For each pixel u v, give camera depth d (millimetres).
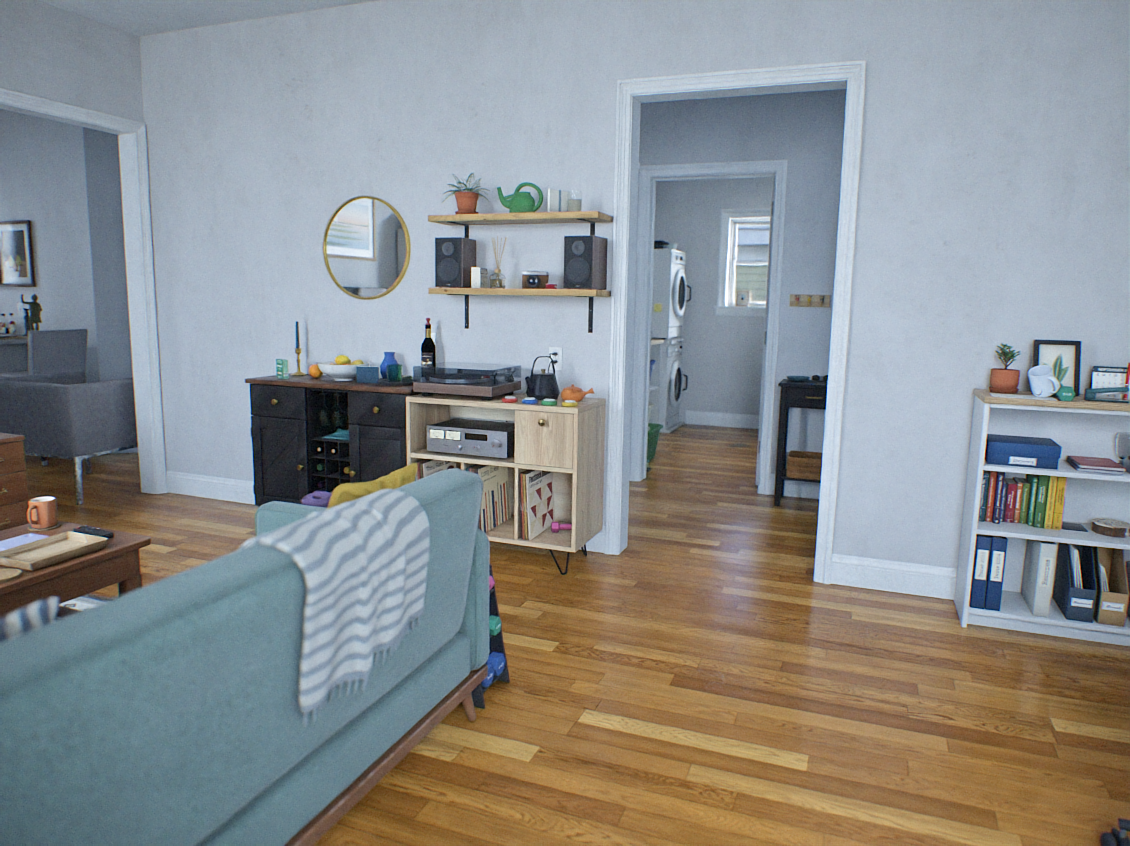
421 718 2041
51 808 1023
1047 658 2831
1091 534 2993
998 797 2019
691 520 4567
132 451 6179
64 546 2528
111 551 2507
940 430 3325
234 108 4403
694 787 2050
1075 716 2427
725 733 2312
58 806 1033
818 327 4969
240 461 4745
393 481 2088
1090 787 2063
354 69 4094
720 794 2022
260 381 4107
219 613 1268
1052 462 2952
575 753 2197
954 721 2393
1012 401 2907
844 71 3251
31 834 1004
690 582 3558
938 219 3216
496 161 3880
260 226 4450
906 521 3425
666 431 7567
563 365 3903
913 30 3152
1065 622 2968
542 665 2726
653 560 3851
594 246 3568
